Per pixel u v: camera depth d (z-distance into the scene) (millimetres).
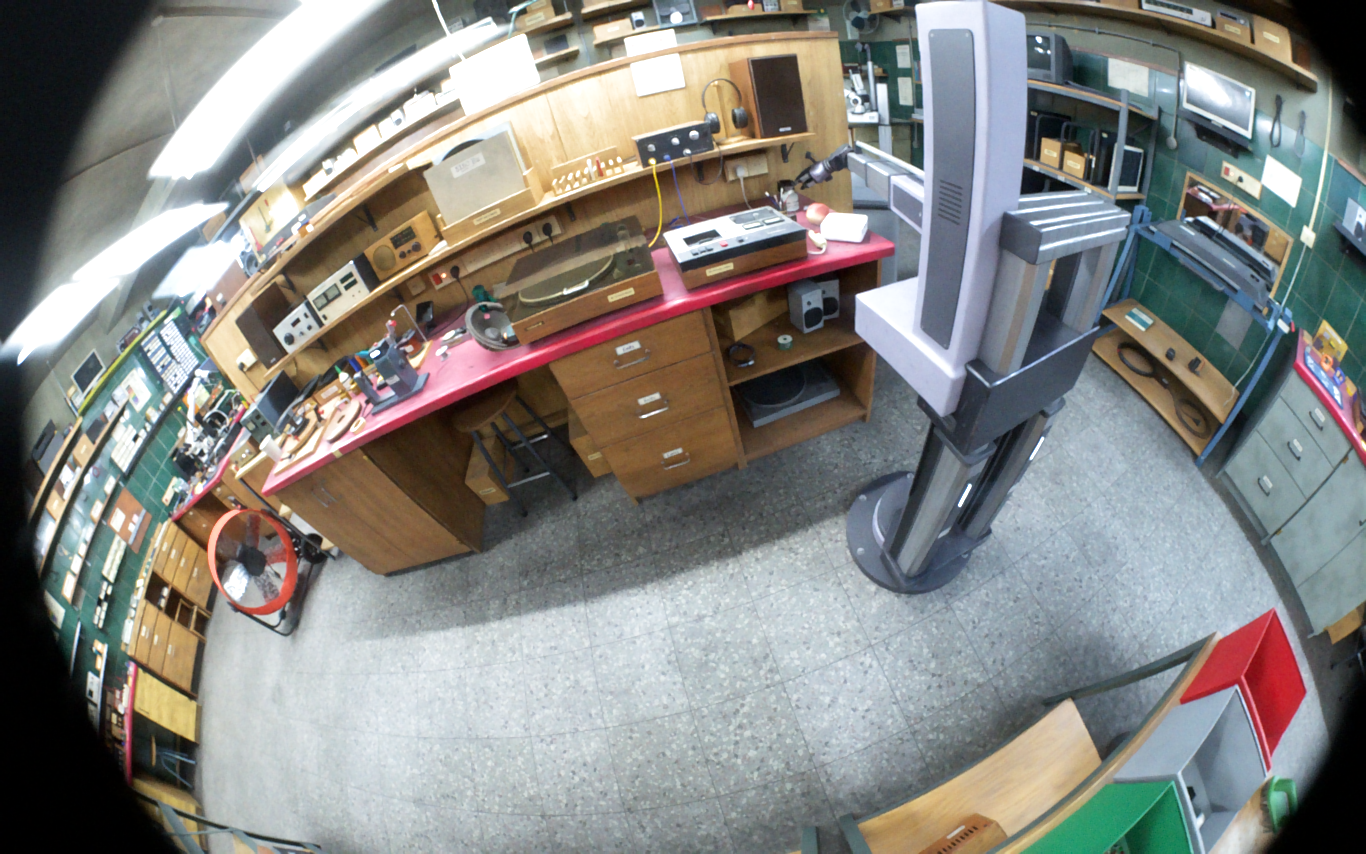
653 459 1433
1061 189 1704
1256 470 638
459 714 1026
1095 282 458
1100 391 1482
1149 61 690
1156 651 649
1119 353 1539
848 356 1647
